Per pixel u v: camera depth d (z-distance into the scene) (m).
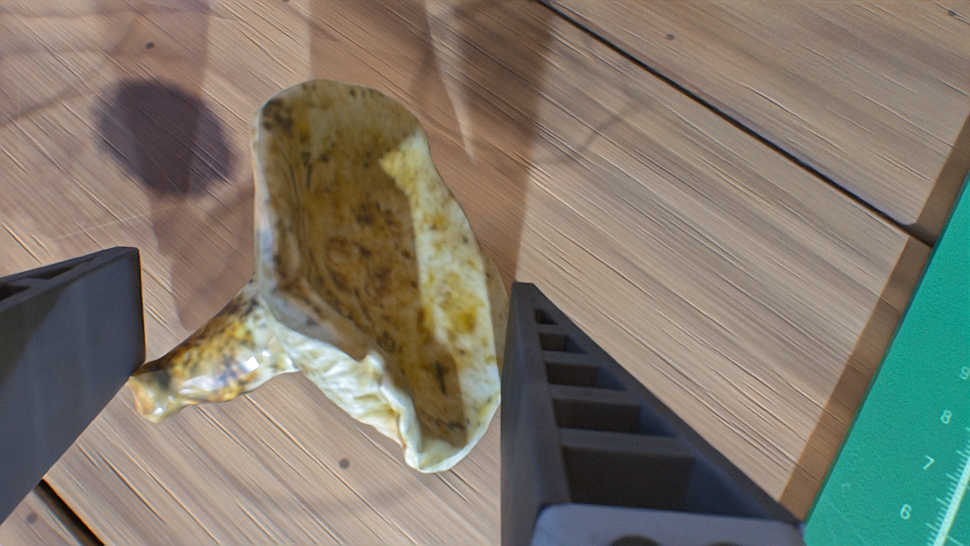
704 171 0.156
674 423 0.074
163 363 0.124
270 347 0.124
